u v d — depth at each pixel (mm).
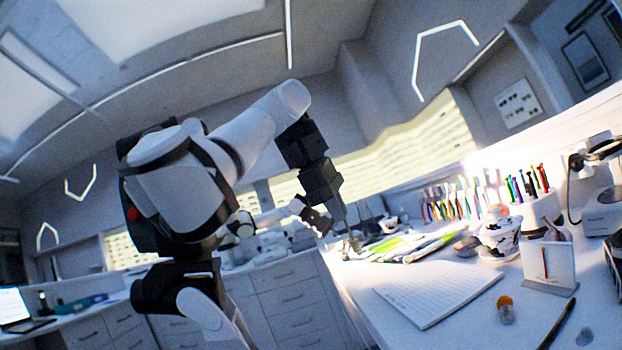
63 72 1862
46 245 3445
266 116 330
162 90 3415
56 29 1272
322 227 1048
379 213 1407
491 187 562
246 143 271
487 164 558
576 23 1159
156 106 3736
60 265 3700
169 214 218
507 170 487
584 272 138
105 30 1761
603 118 187
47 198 3730
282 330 1280
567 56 1534
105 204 3886
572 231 232
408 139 3568
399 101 3609
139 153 181
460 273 335
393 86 3632
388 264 597
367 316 350
